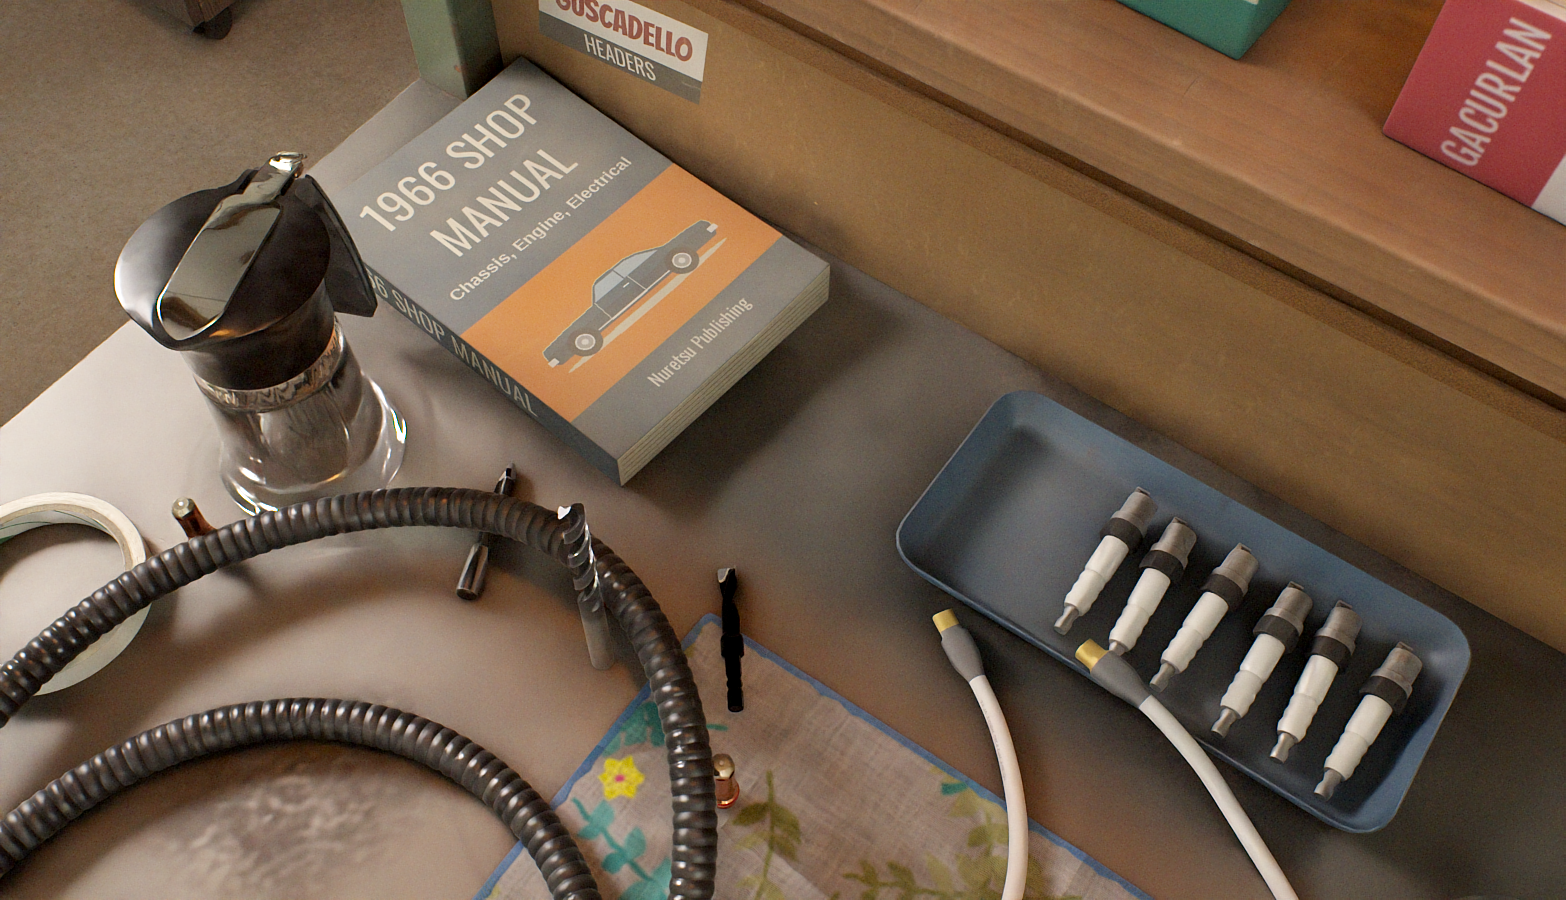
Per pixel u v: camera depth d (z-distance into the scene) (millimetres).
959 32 346
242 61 2085
